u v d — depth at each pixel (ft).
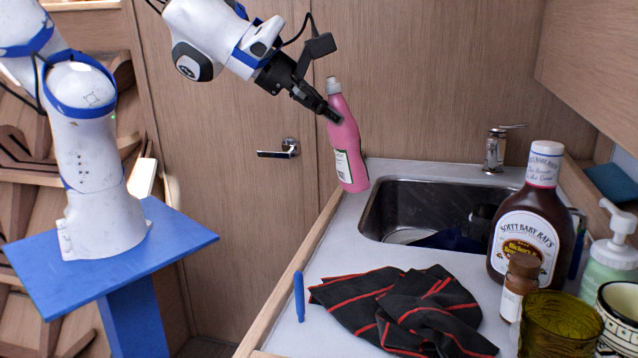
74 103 2.169
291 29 3.800
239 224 4.833
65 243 2.816
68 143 2.394
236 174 4.583
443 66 3.526
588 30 2.145
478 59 3.426
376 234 3.371
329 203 2.951
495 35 3.325
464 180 3.465
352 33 3.648
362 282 2.096
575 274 2.105
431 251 2.432
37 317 4.492
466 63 3.464
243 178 4.575
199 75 2.361
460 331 1.742
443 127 3.716
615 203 2.699
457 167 3.702
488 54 3.390
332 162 4.173
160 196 4.955
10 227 4.730
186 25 2.103
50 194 4.863
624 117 1.656
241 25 2.163
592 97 2.018
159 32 4.213
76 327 4.334
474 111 3.587
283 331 1.862
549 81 2.838
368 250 2.467
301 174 4.337
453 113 3.646
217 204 4.820
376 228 3.368
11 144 5.008
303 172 4.285
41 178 4.418
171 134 4.643
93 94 2.206
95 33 5.180
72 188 2.541
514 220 1.944
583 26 2.227
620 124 1.688
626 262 1.706
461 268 2.263
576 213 2.360
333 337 1.816
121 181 2.710
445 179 3.510
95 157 2.503
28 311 4.542
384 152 3.970
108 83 2.291
